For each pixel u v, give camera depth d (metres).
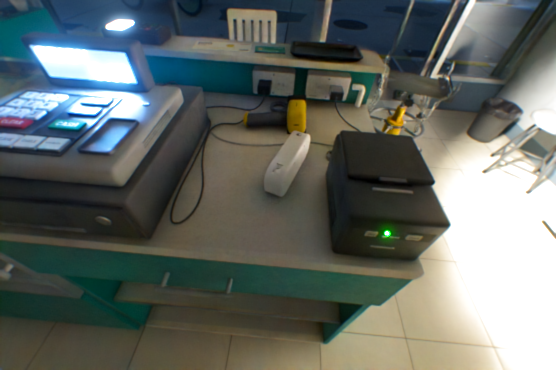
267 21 2.018
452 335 1.096
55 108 0.404
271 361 0.999
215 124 0.635
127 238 0.396
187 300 0.785
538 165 1.835
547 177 1.874
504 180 1.835
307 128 0.642
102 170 0.314
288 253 0.390
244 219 0.432
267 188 0.451
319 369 0.988
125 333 1.043
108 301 0.755
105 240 0.391
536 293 1.247
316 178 0.513
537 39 2.024
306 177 0.513
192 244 0.394
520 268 1.340
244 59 0.624
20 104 0.400
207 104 0.704
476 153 2.056
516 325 1.137
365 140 0.404
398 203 0.326
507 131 2.248
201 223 0.422
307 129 0.638
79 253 0.435
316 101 0.747
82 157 0.326
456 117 2.461
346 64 0.613
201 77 0.724
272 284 0.473
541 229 1.532
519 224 1.551
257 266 0.415
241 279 0.467
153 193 0.386
